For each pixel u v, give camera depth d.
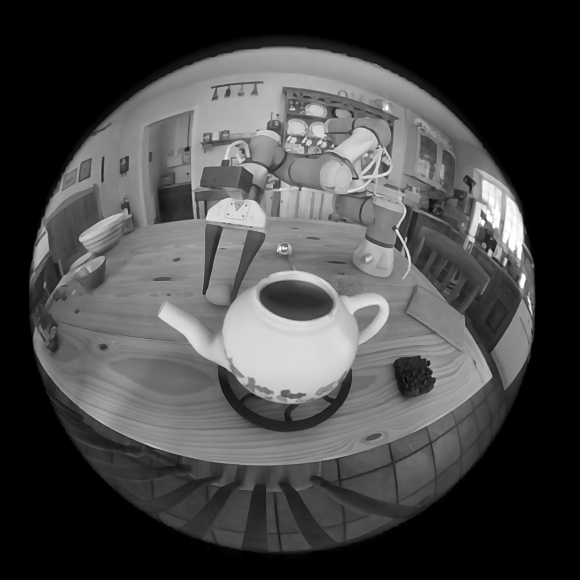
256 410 0.212
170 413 0.188
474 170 1.089
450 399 0.201
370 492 0.483
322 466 0.646
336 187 0.274
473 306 1.512
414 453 0.611
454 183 1.657
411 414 0.198
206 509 0.118
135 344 0.260
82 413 0.278
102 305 0.320
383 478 0.537
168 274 0.431
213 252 0.333
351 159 0.275
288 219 0.831
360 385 0.244
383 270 0.474
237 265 0.476
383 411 0.208
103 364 0.212
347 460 0.661
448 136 1.179
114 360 0.225
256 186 0.298
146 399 0.193
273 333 0.146
